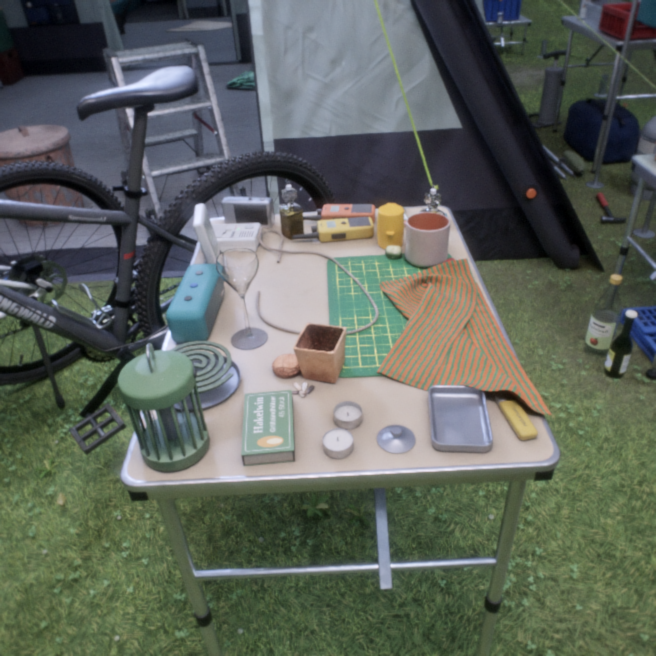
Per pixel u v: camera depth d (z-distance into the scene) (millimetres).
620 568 1347
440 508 1504
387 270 1104
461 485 1559
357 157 2283
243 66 5838
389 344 920
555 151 3510
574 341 2030
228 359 854
